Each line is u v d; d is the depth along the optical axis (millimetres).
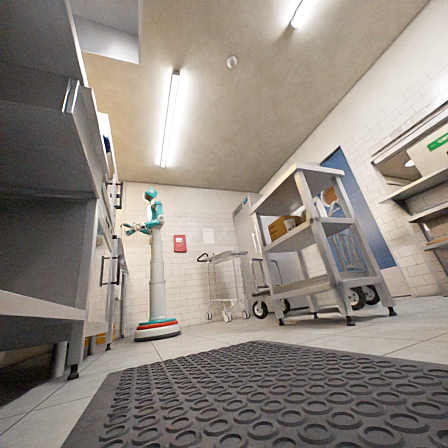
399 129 2141
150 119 2649
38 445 295
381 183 2316
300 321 1422
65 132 635
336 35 2078
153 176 3696
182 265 3434
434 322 722
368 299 1908
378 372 352
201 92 2419
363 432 206
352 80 2545
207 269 3558
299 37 2049
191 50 2023
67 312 578
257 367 477
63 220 961
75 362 702
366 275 1135
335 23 1985
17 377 894
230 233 4027
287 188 1387
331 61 2303
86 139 705
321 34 2052
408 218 1864
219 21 1850
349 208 1240
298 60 2245
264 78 2372
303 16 1901
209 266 3593
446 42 1821
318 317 1469
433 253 1888
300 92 2595
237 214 3939
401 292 2149
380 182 2318
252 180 4254
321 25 1984
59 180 827
